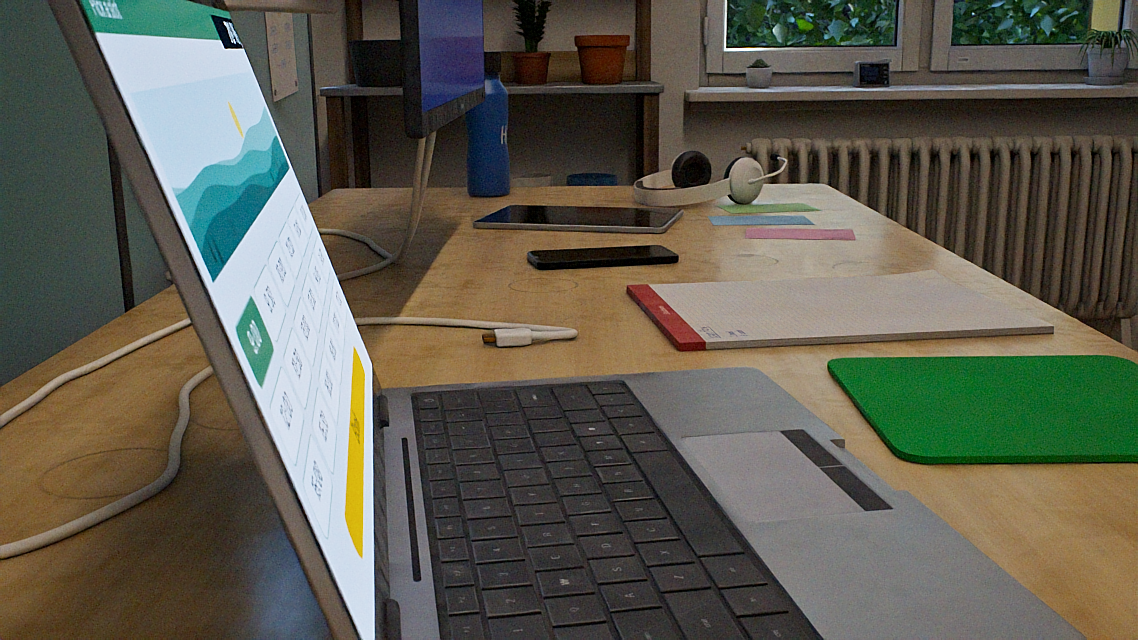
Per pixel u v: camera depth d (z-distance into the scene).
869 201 3.447
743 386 0.684
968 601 0.418
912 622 0.403
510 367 0.792
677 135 3.441
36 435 0.661
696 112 3.425
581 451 0.582
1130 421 0.652
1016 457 0.600
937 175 3.373
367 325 0.917
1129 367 0.760
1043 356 0.788
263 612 0.450
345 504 0.402
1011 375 0.744
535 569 0.448
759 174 1.592
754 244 1.272
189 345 0.860
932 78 3.637
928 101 3.396
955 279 1.072
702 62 3.625
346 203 1.647
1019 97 3.278
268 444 0.318
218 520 0.539
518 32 3.163
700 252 1.226
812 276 1.093
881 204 3.345
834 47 3.610
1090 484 0.572
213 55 0.495
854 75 3.495
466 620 0.408
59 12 0.284
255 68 1.463
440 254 1.230
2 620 0.446
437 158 3.456
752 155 3.362
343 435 0.459
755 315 0.910
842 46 3.623
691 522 0.490
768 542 0.469
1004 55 3.599
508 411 0.643
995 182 3.380
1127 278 3.444
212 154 0.399
